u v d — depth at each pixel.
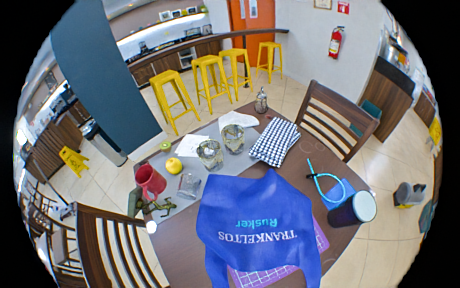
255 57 2.835
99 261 0.238
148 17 2.230
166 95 2.658
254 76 2.685
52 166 1.601
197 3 2.453
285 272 0.264
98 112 0.981
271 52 1.947
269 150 0.462
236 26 2.660
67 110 2.203
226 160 0.512
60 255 0.389
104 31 0.573
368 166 1.102
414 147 1.011
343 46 1.174
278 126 0.536
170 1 2.120
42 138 1.132
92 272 0.180
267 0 1.601
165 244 0.347
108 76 0.868
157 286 0.350
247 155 0.514
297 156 0.487
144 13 2.081
